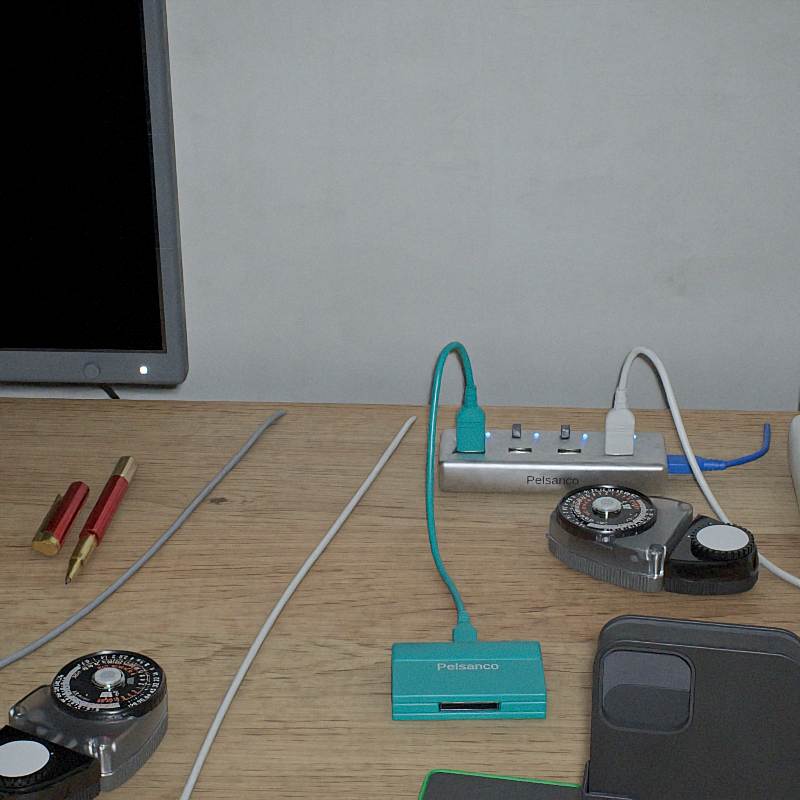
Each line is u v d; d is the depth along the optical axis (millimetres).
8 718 935
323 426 1194
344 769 898
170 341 981
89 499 1119
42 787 857
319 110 1174
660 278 1207
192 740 918
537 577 1040
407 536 1079
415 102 1168
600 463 1108
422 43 1153
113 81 924
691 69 1150
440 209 1197
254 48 1160
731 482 1128
